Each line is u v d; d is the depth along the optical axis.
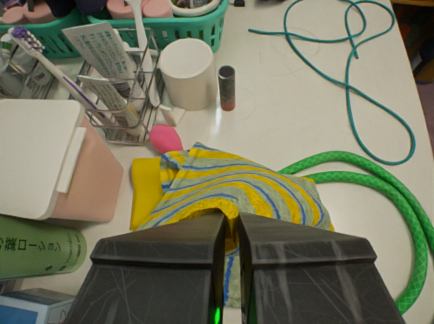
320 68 0.390
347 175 0.309
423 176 0.316
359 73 0.384
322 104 0.365
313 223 0.237
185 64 0.311
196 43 0.324
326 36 0.417
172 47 0.324
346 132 0.346
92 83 0.245
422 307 0.258
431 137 0.651
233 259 0.263
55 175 0.186
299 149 0.340
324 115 0.358
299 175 0.327
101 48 0.253
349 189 0.316
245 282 0.066
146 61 0.328
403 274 0.273
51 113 0.202
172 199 0.223
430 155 0.327
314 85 0.378
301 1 0.455
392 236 0.291
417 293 0.252
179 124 0.364
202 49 0.320
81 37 0.234
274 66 0.395
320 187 0.320
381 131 0.344
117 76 0.295
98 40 0.241
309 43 0.411
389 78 0.379
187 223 0.083
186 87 0.319
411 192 0.296
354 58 0.396
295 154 0.338
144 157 0.348
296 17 0.437
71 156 0.197
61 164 0.191
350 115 0.350
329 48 0.406
